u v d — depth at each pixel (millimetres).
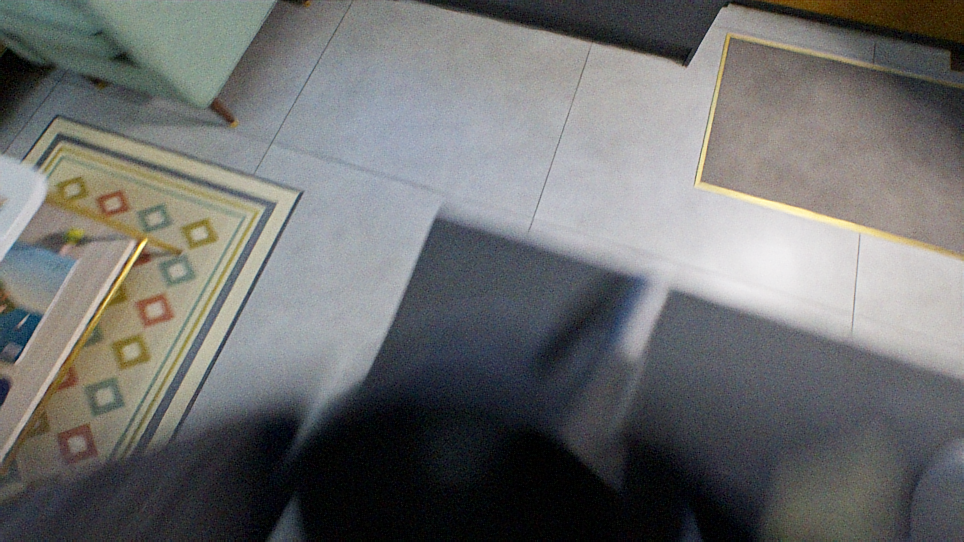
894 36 1304
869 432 265
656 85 1308
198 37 1067
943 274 1083
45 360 976
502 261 312
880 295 1074
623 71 1330
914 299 1067
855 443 263
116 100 1396
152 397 1080
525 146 1262
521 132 1278
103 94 1407
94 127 1359
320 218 1221
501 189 1222
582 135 1265
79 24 954
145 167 1301
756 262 1117
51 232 1082
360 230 1203
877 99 1249
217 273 1179
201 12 1051
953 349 1025
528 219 1188
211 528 63
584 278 305
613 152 1241
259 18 1230
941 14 1206
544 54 1366
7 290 1028
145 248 1214
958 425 263
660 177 1209
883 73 1277
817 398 272
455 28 1419
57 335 994
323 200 1239
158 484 52
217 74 1154
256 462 76
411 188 1237
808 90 1271
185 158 1304
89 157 1324
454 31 1415
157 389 1086
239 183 1266
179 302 1157
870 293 1077
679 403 83
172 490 55
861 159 1191
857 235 1127
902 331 1044
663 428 83
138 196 1270
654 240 1150
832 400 272
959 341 1030
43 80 1440
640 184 1205
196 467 59
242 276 1172
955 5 1174
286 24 1463
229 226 1223
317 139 1307
